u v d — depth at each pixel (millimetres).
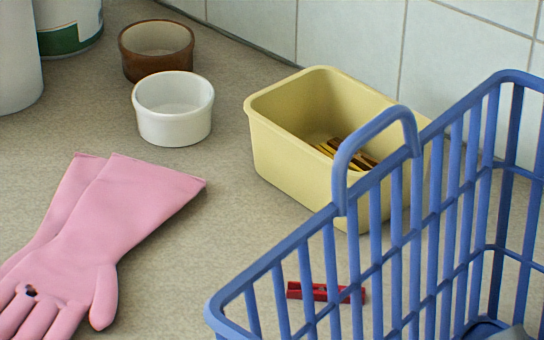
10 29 1193
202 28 1412
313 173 1075
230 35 1413
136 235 1060
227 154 1192
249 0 1345
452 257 905
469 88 1174
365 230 1081
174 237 1080
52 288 995
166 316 992
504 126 1165
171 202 1098
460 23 1143
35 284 1000
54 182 1148
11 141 1206
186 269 1043
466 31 1143
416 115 1105
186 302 1007
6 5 1176
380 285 820
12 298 991
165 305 1003
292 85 1161
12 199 1124
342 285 1014
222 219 1103
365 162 1145
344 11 1246
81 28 1337
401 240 823
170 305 1003
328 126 1209
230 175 1162
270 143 1109
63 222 1093
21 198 1126
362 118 1164
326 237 746
